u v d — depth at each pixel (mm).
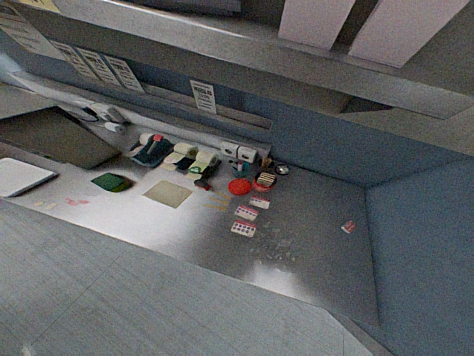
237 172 490
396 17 119
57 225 1030
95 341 739
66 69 515
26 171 422
